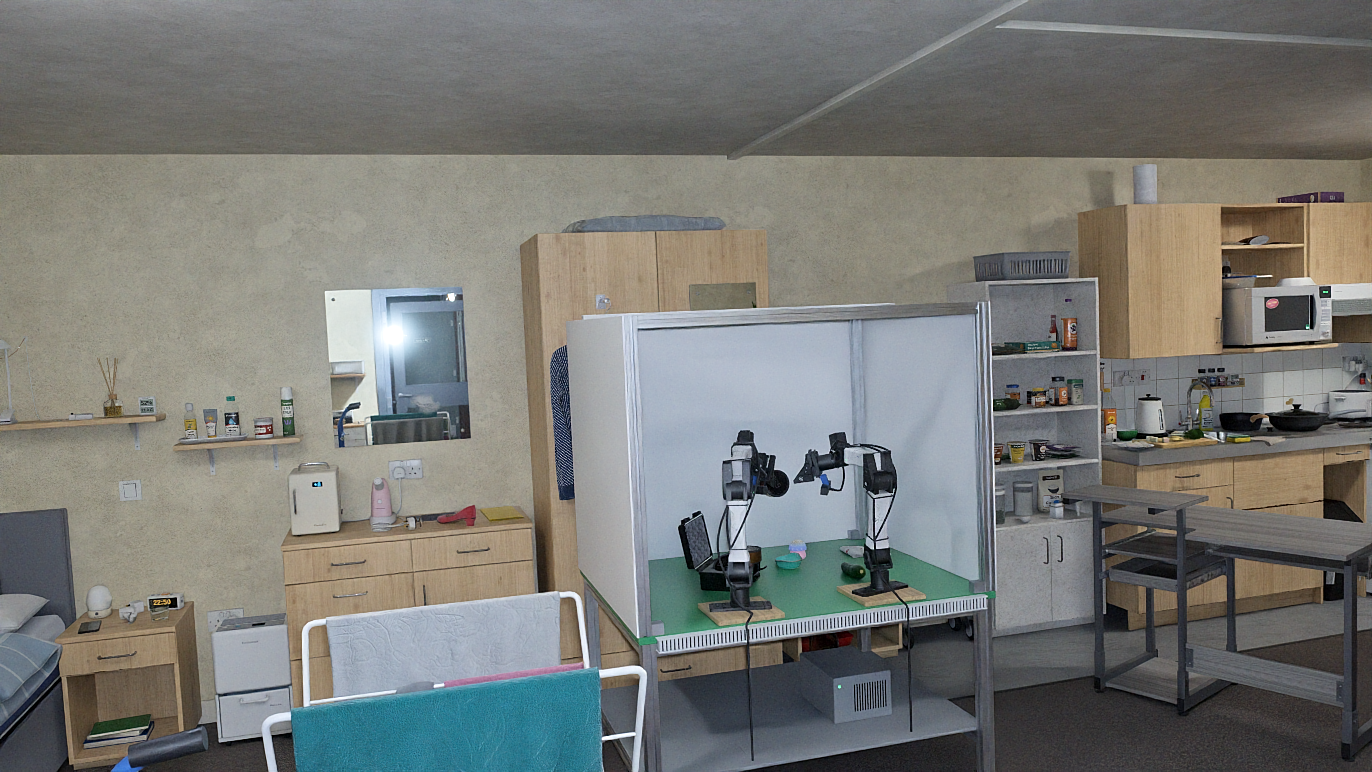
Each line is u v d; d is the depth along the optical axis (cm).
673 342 405.1
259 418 434.3
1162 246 523.7
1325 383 607.1
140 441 430.7
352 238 450.6
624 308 425.1
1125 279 520.7
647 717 307.9
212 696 443.4
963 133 463.4
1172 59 338.9
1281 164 590.9
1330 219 553.8
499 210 467.8
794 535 423.7
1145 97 399.4
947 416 362.2
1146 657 456.2
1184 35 301.8
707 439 411.0
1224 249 543.4
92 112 346.3
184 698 408.8
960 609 332.4
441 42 283.5
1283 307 554.1
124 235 425.2
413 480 462.9
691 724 359.0
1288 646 478.7
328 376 450.5
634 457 301.9
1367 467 549.0
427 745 161.6
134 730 409.2
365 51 288.8
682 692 390.9
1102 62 339.4
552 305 416.7
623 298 424.8
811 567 382.8
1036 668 465.7
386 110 365.1
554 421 409.9
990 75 351.7
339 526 427.5
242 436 428.0
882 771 367.2
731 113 397.4
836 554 402.1
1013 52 321.6
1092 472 525.9
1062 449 523.0
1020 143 497.6
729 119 409.0
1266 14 289.6
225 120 368.9
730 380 412.6
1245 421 564.5
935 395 369.3
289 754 404.9
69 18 247.4
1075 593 518.3
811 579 365.1
